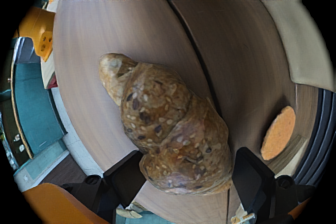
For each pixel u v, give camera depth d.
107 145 0.089
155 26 0.063
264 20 0.052
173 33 0.065
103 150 0.091
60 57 0.066
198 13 0.059
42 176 0.438
